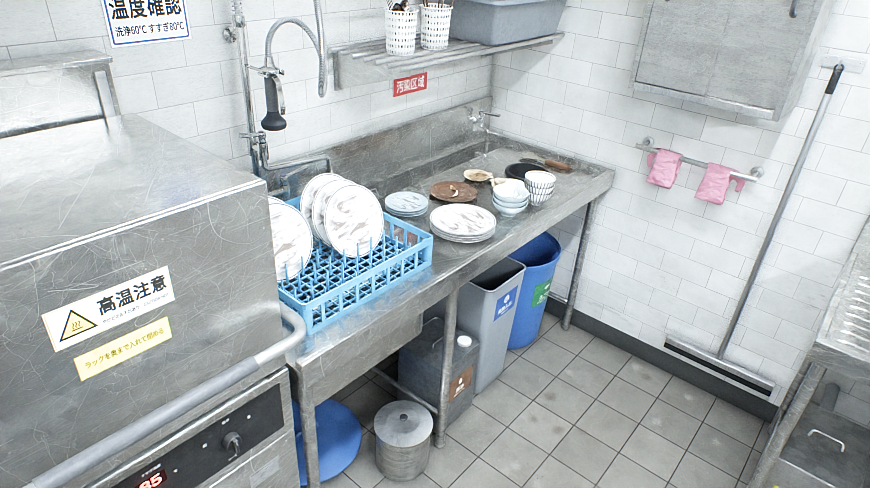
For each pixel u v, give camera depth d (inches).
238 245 43.50
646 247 97.98
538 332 112.12
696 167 87.56
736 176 80.93
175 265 39.91
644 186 94.20
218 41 62.76
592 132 96.80
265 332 49.25
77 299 35.43
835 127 74.09
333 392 64.67
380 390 96.25
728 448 89.71
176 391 44.14
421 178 97.86
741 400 96.69
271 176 74.24
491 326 88.83
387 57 70.21
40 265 33.00
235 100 67.06
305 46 71.80
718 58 71.71
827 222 78.63
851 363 58.18
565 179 94.79
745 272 88.46
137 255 37.42
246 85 64.51
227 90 65.79
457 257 71.39
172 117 61.96
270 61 60.04
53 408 36.88
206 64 62.69
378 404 93.51
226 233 42.23
